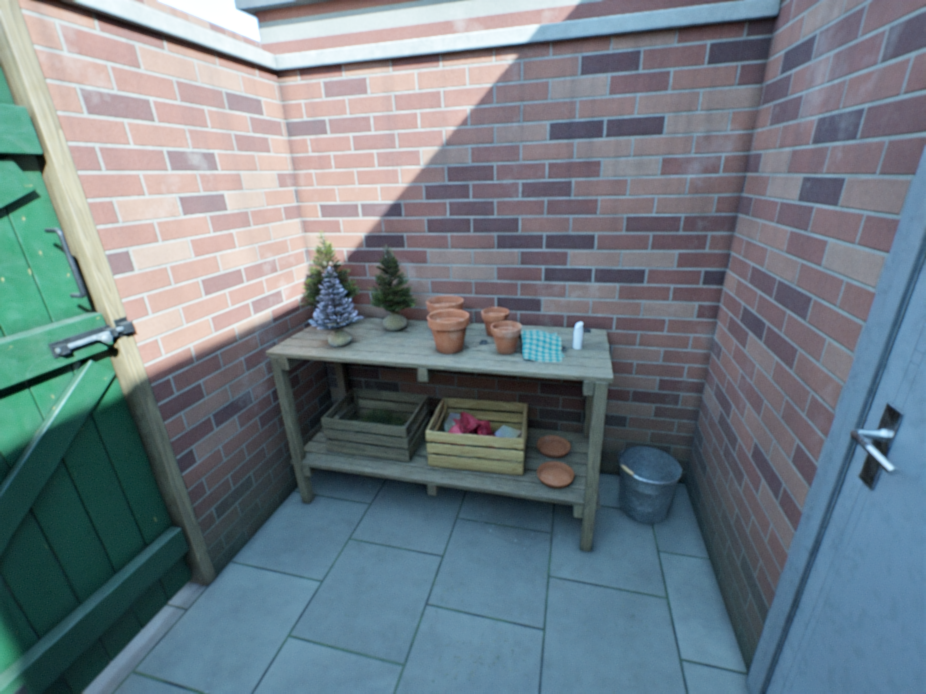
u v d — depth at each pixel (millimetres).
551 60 1665
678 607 1585
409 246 2089
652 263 1847
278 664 1444
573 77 1668
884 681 811
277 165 1981
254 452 1947
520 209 1898
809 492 1093
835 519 984
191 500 1629
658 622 1535
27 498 1147
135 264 1367
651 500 1895
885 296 847
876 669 833
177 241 1507
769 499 1299
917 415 773
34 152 1099
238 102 1735
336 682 1387
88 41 1201
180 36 1442
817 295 1111
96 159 1239
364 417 2385
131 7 1280
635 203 1778
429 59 1767
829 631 980
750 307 1522
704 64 1555
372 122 1916
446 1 1847
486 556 1824
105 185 1267
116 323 1318
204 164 1596
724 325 1768
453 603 1629
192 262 1571
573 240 1892
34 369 1126
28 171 1127
